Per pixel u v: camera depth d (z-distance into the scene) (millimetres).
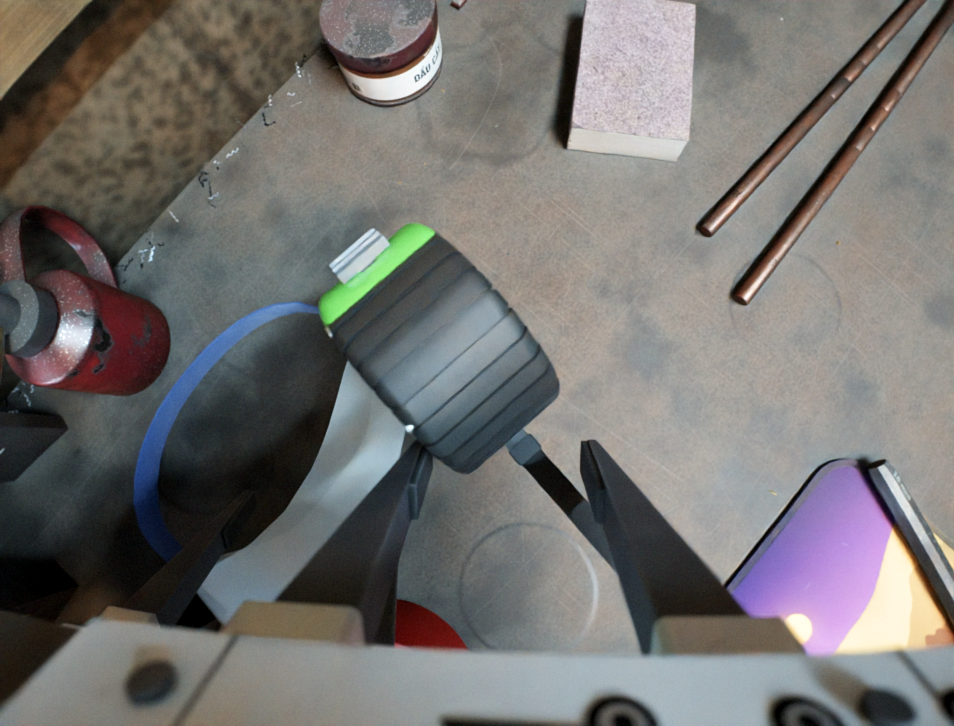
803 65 322
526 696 60
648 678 61
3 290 245
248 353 328
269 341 328
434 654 66
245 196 343
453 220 328
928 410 287
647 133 298
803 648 74
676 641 77
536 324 315
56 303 257
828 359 297
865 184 308
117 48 264
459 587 299
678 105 299
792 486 289
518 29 342
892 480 268
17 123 248
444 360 120
